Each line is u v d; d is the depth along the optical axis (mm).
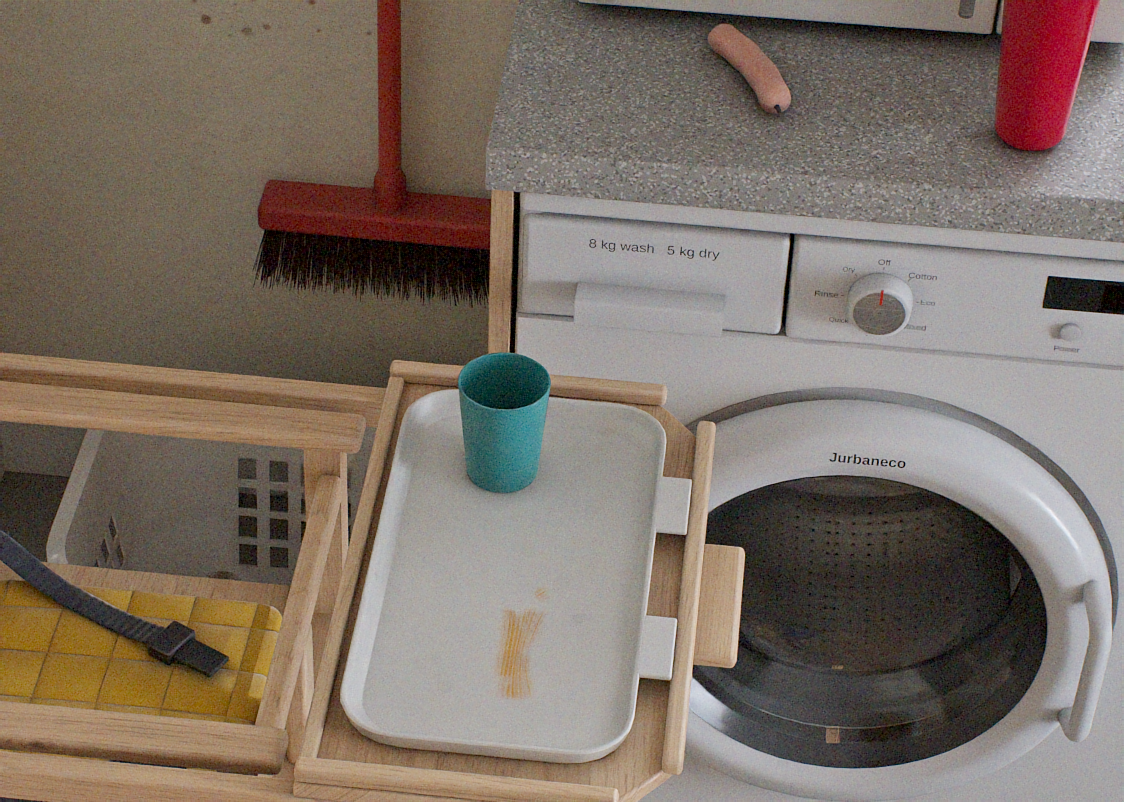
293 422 2201
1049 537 2374
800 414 2349
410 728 1928
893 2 2303
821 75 2289
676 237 2273
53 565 2344
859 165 2194
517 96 2255
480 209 2956
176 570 3107
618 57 2302
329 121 2947
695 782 2673
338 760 1891
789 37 2331
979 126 2239
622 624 2011
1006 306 2281
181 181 3016
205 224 3049
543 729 1931
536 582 2041
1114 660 2516
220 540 3107
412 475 2127
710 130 2226
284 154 2979
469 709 1943
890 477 2357
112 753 1940
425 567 2050
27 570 2279
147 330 3150
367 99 2924
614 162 2193
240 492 3269
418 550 2064
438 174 2974
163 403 2215
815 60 2306
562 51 2306
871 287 2262
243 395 2234
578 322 2305
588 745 1921
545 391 2092
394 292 3006
